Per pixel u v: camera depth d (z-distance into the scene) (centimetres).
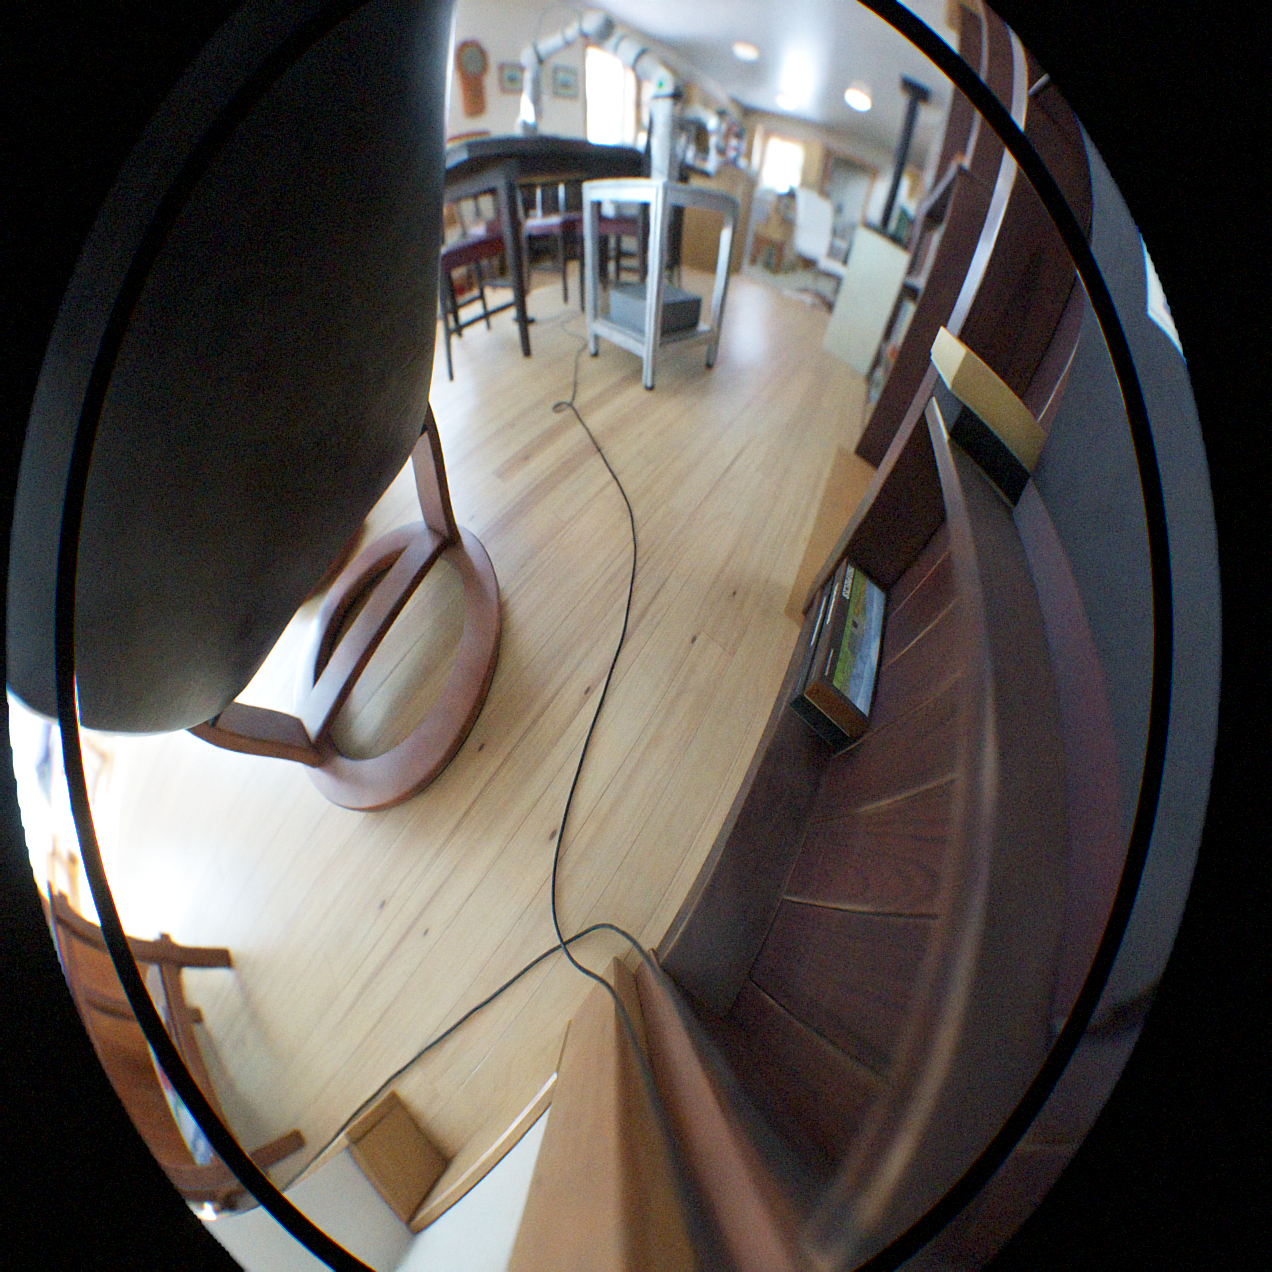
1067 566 8.1
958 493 15.9
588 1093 15.4
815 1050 15.3
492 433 96.6
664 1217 5.5
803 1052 16.2
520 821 47.9
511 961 38.4
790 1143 8.6
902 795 23.1
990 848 5.8
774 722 47.1
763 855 37.7
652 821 48.3
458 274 211.4
